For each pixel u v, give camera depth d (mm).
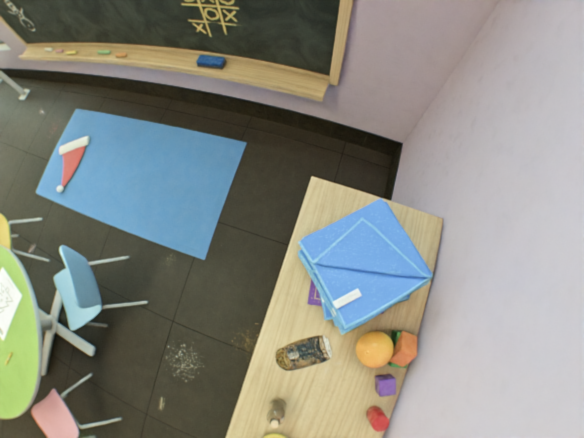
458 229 584
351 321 475
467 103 685
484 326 383
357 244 529
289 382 566
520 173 398
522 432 217
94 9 932
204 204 1488
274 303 611
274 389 561
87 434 1146
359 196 671
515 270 354
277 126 1617
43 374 1194
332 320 601
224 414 1223
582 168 257
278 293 616
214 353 1306
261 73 1111
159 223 1462
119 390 1235
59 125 1665
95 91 1730
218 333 1332
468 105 676
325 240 541
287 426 538
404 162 1273
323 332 594
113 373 1259
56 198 1510
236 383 1267
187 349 1308
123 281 1392
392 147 1474
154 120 1644
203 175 1530
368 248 523
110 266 1412
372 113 1265
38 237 1451
